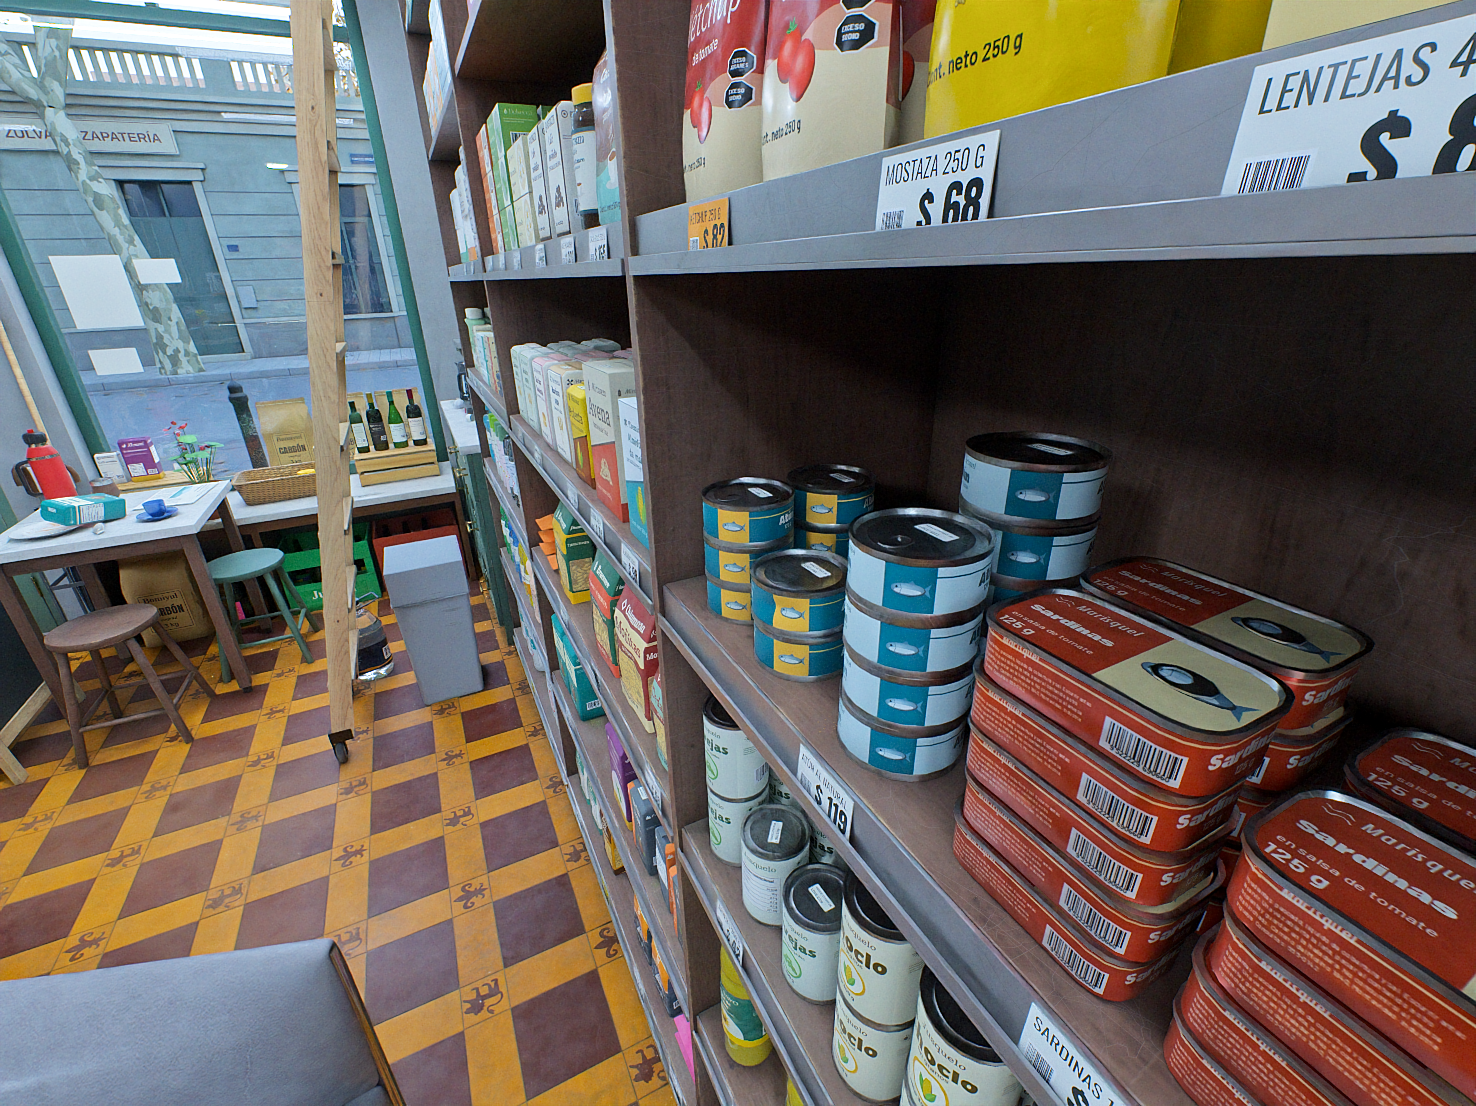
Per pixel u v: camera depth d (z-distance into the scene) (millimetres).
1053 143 194
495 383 1780
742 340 605
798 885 603
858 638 382
